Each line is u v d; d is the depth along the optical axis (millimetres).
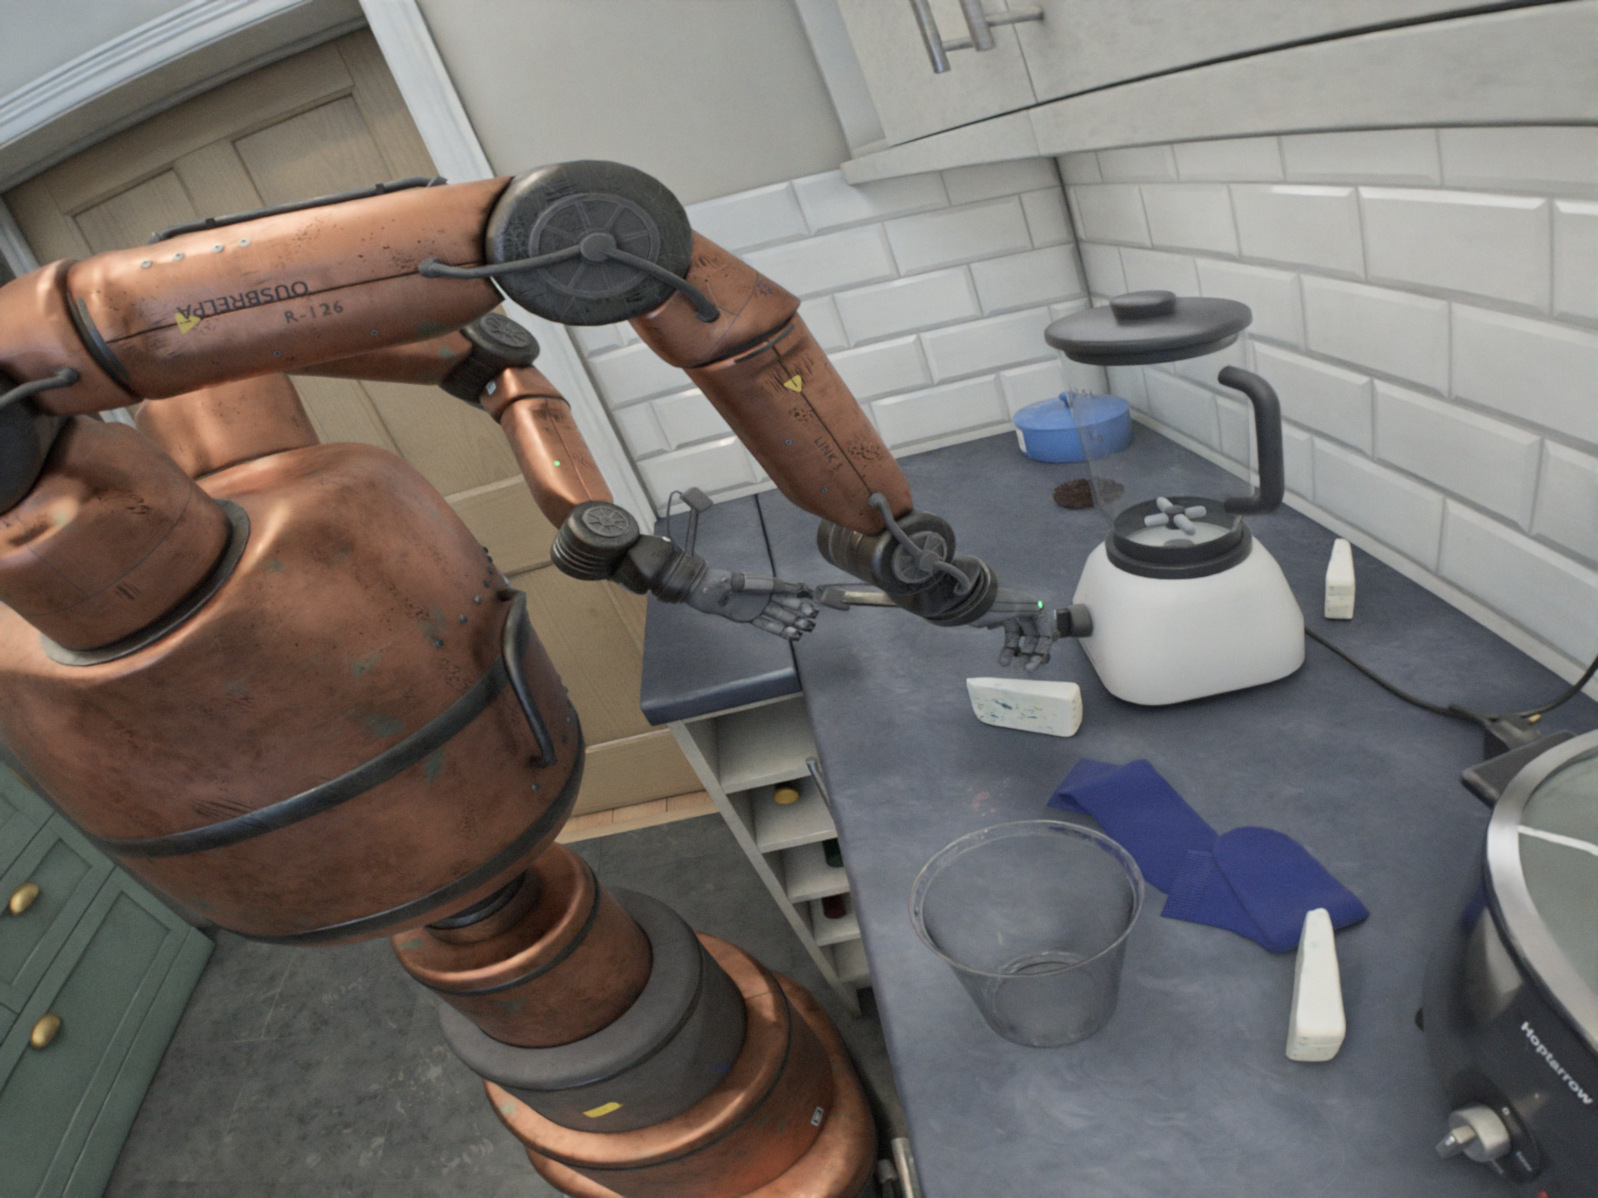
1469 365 585
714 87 1091
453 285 371
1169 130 358
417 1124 1368
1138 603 678
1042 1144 407
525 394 868
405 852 545
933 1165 412
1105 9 347
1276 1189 341
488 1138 1318
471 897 602
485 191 359
